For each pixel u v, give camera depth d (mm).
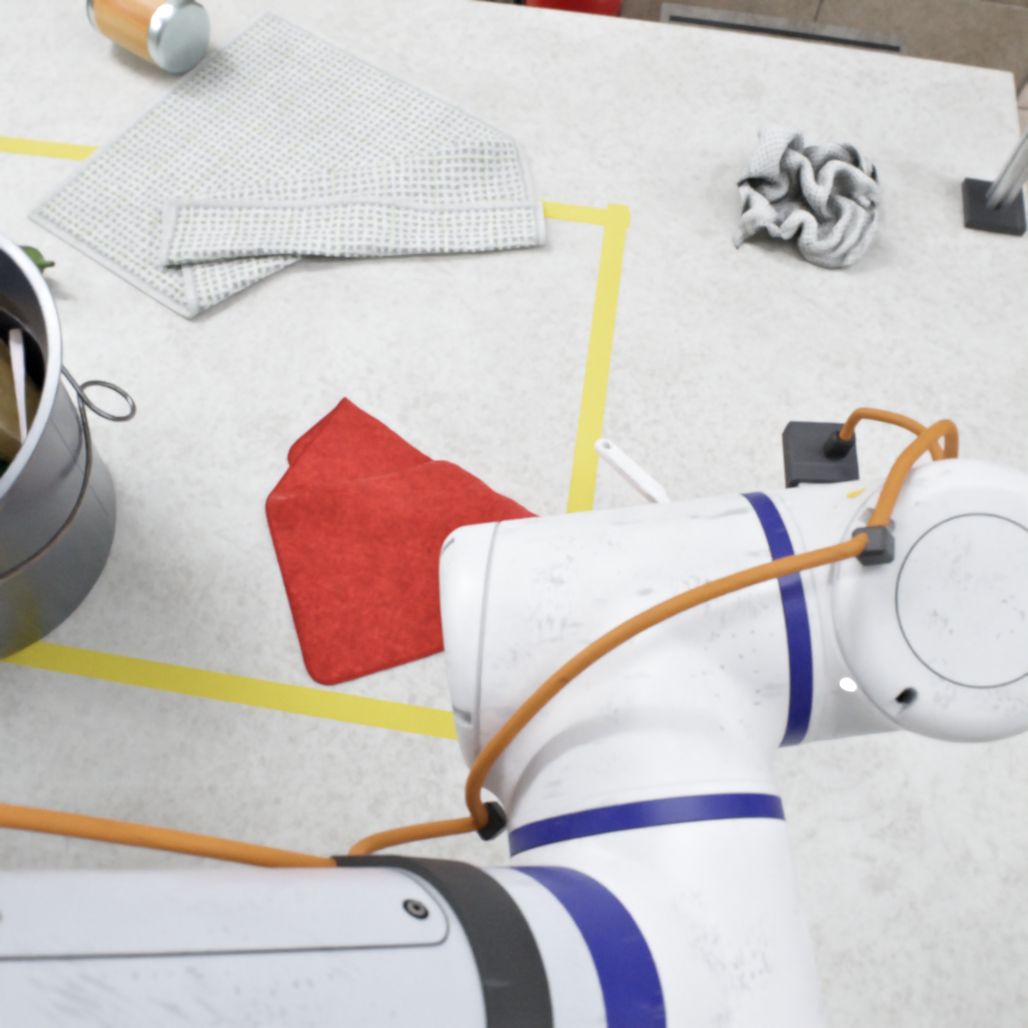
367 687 780
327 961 214
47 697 772
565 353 913
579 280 948
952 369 914
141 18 994
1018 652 336
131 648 790
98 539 790
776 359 914
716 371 908
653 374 905
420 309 931
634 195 993
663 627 345
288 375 898
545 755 340
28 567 639
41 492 671
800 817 744
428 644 793
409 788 749
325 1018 205
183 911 205
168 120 1023
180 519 838
